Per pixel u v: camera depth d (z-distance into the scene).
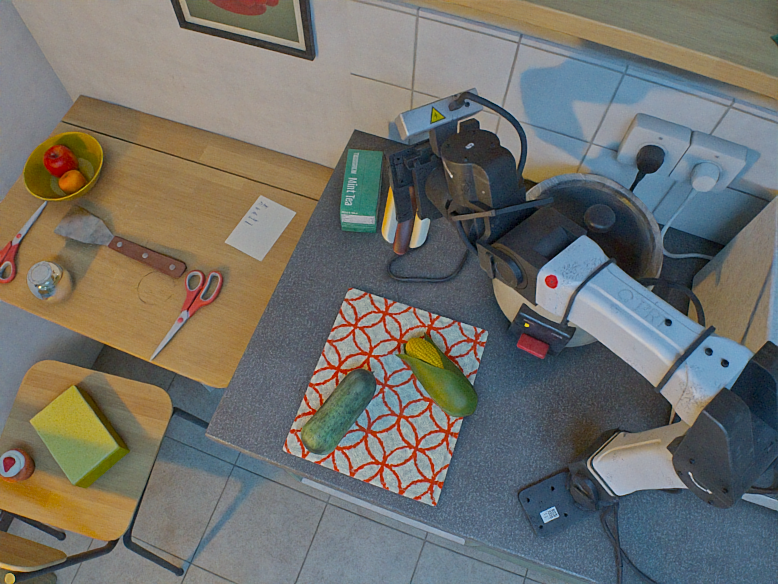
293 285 0.966
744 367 0.447
